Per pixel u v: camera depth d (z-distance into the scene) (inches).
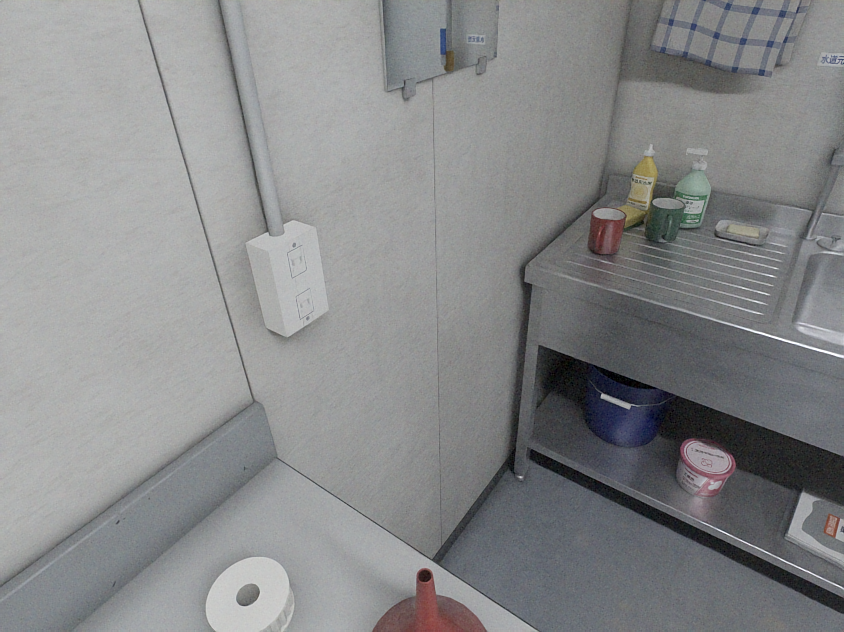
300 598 22.92
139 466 23.26
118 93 17.93
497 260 46.87
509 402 61.89
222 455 25.97
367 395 36.50
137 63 18.12
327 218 27.93
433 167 34.37
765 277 47.64
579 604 55.09
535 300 52.82
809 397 40.89
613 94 57.84
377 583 23.35
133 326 20.99
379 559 24.28
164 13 18.32
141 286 20.74
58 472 20.36
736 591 55.65
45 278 17.88
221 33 20.17
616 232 50.51
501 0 34.72
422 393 43.13
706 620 53.38
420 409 43.74
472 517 63.87
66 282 18.46
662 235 52.98
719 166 56.21
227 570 22.63
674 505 55.39
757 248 52.15
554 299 50.64
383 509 43.96
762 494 56.13
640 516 63.32
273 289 24.59
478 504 64.19
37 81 16.02
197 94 20.16
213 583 23.60
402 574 23.65
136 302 20.78
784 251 51.47
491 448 61.80
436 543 56.78
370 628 21.80
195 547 25.08
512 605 55.23
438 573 23.64
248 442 27.18
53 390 19.25
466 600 22.61
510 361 57.78
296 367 29.63
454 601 22.12
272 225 24.22
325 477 35.45
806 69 48.33
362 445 38.03
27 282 17.48
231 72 21.00
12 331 17.58
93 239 18.74
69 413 19.99
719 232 53.72
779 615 53.54
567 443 62.78
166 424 23.72
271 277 24.20
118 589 23.39
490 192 41.82
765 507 54.83
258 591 22.38
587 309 48.98
